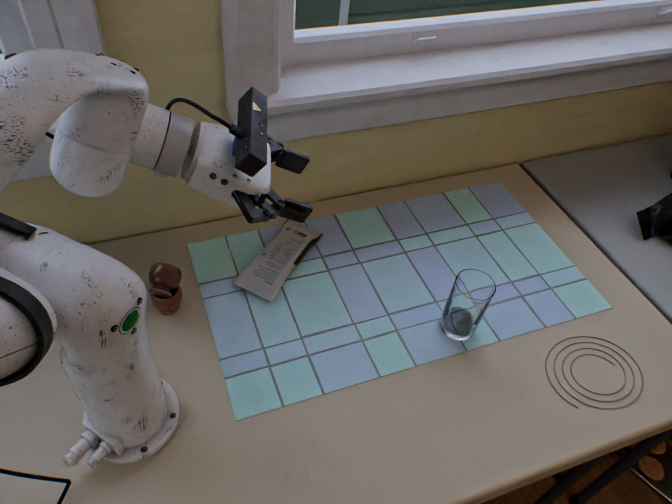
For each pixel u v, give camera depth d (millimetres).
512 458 754
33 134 437
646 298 996
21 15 678
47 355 805
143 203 949
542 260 1021
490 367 852
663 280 1012
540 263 1015
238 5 741
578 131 1240
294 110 866
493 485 727
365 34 938
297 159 756
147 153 629
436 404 801
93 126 527
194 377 799
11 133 425
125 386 606
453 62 981
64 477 691
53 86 449
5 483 681
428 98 988
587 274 1007
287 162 760
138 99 535
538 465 751
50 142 760
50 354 806
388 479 720
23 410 745
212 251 969
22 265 519
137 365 602
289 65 924
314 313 894
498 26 1023
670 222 1074
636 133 1327
